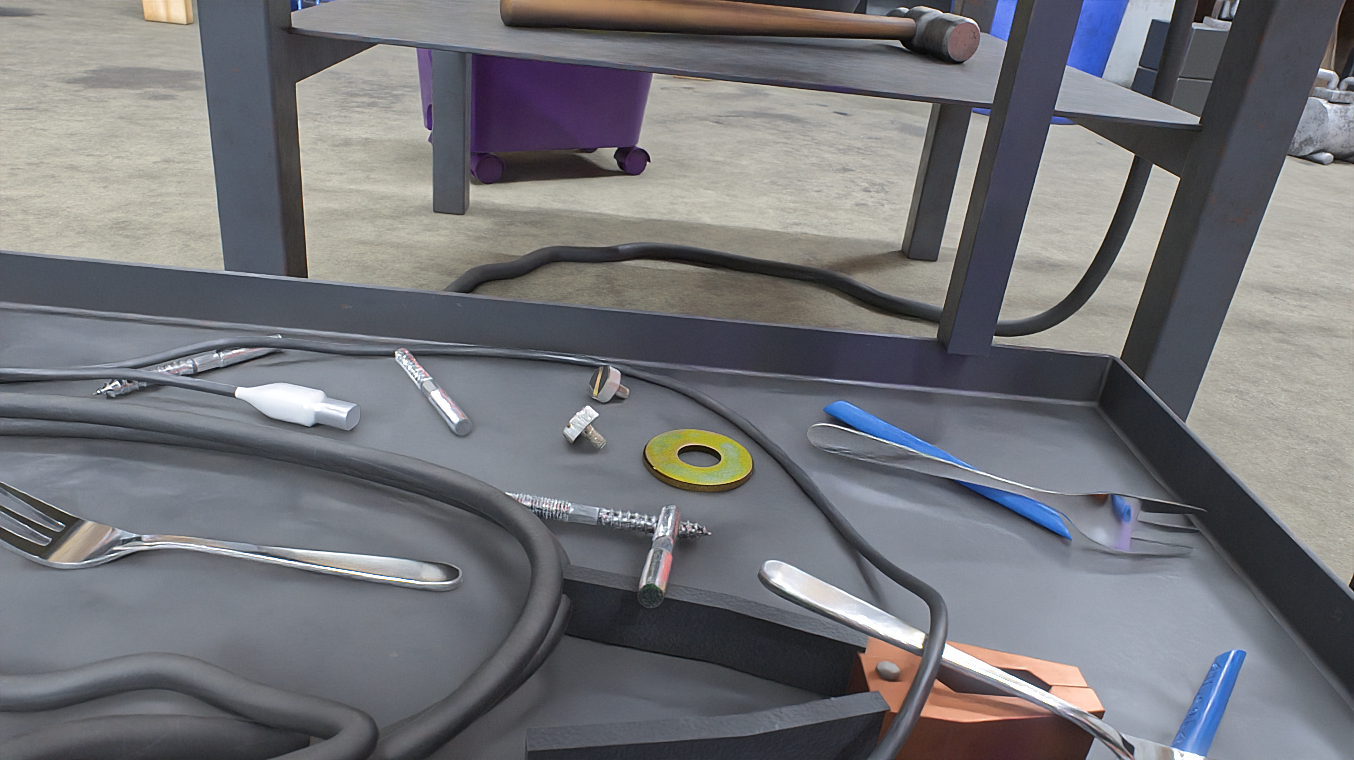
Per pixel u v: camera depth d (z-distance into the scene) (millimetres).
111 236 918
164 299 455
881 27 696
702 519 356
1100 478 416
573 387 441
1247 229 543
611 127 1266
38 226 922
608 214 1152
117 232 929
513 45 542
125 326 449
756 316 907
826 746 247
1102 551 365
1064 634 318
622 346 467
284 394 380
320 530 326
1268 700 299
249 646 275
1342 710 299
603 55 544
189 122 1336
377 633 285
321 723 225
